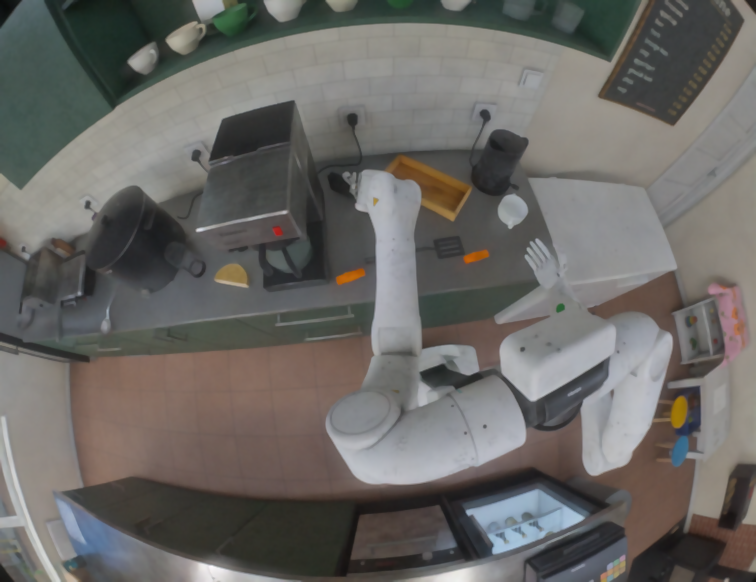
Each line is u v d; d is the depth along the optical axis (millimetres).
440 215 1001
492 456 283
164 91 565
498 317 1694
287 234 586
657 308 1800
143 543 604
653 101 662
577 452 1519
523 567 624
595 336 242
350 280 916
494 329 1785
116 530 598
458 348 1382
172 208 1044
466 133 1004
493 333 1778
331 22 366
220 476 1502
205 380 1695
